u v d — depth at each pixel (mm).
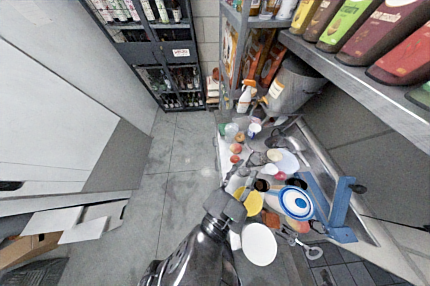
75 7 902
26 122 564
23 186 536
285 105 476
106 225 974
